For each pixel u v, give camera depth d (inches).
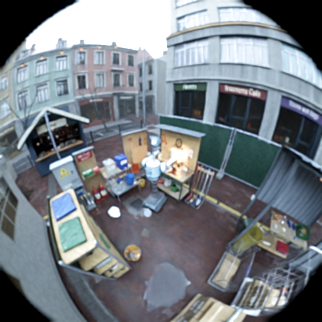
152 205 110.06
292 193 50.55
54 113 122.23
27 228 43.65
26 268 18.09
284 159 51.36
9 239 18.69
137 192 137.32
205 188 143.19
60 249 25.43
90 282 49.62
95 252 38.19
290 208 53.37
